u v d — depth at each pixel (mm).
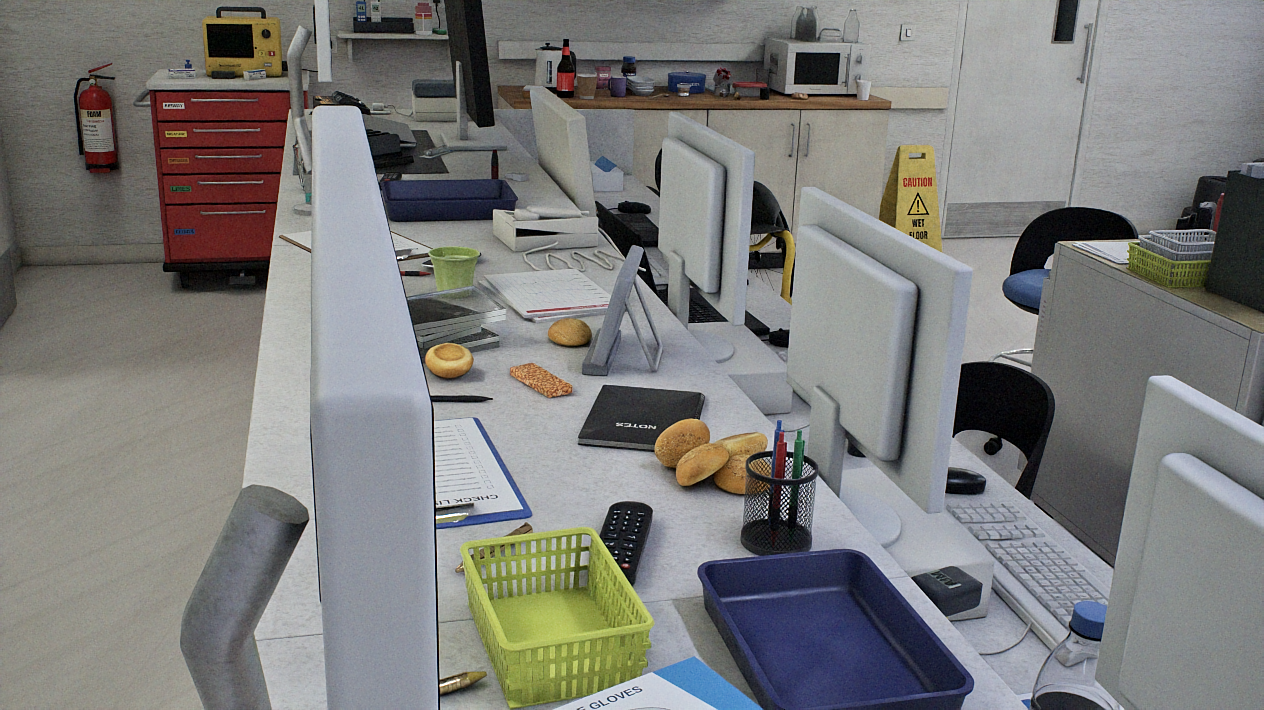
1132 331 3209
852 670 1177
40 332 5247
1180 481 1039
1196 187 7451
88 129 5916
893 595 1234
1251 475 1006
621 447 1663
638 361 1999
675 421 1730
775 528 1375
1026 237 4470
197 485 3904
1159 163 7589
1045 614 1731
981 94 7171
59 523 3632
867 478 1980
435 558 313
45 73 5940
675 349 2062
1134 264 3227
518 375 1892
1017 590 1792
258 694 618
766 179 6396
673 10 6567
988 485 2190
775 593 1302
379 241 423
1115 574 1193
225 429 4332
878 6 6832
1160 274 3121
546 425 1732
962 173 7307
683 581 1332
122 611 3190
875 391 1621
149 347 5114
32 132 6011
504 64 6447
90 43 5945
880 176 6545
